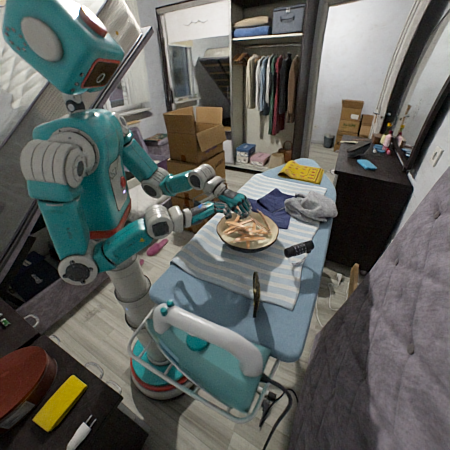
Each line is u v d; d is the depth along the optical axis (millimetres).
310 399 855
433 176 956
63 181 349
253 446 868
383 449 415
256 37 2325
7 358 649
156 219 463
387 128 2287
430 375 380
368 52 3377
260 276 558
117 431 654
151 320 421
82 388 621
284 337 423
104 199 495
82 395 621
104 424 579
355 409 528
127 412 687
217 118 1863
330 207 772
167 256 1893
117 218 553
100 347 1228
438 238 492
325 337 1072
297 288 520
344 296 1498
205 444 877
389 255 727
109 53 383
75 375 665
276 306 485
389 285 637
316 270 567
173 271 580
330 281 1619
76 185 383
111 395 620
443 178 565
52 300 1249
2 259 1007
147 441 889
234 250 640
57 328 1321
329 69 3757
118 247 464
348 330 800
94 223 520
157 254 1915
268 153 3584
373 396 489
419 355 414
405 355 459
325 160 3751
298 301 492
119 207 563
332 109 4098
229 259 611
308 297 500
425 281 480
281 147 3429
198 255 626
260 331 437
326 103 4092
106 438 614
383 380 475
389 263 711
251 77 2667
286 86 2587
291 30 2170
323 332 1104
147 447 875
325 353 935
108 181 500
